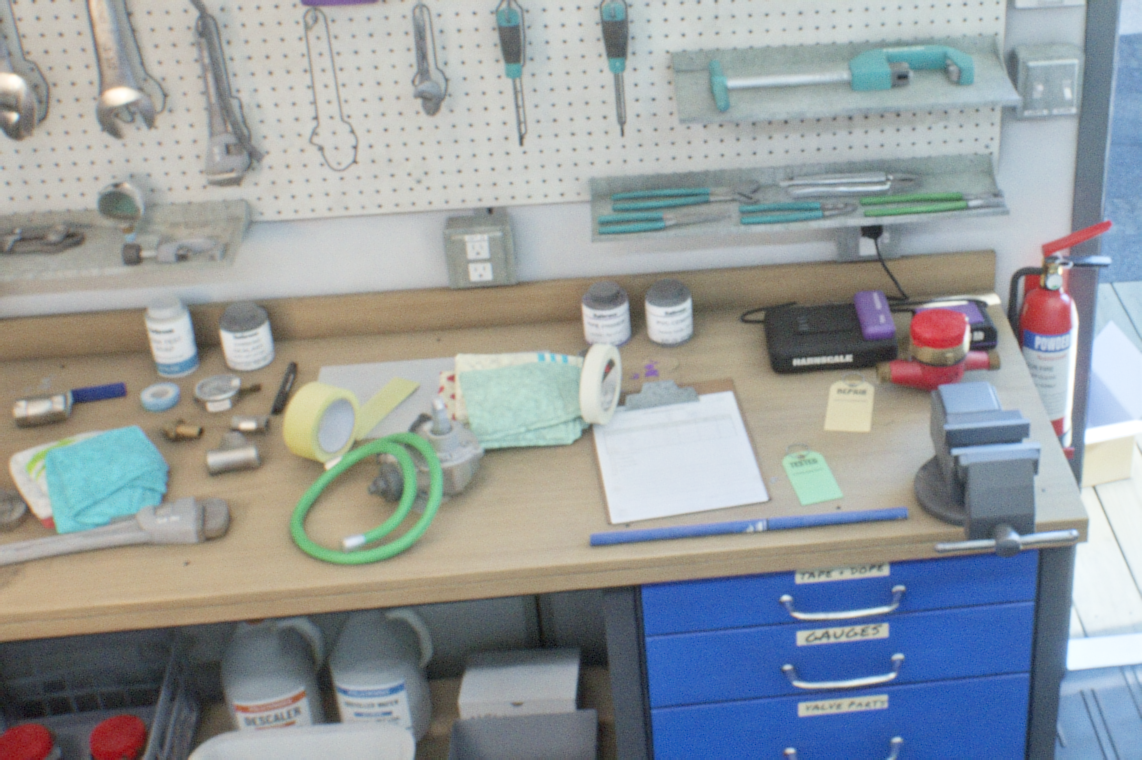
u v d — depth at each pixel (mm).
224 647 3040
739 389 2603
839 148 2688
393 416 2539
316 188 2602
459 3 2489
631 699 2437
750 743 2489
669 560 2263
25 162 2520
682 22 2550
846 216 2606
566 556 2256
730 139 2655
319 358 2684
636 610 2400
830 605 2380
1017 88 2649
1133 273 4741
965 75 2524
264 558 2254
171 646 3023
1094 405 4053
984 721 2531
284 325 2717
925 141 2703
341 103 2541
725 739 2478
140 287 2673
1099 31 2665
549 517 2329
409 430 2419
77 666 3017
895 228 2744
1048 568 2422
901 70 2516
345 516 2332
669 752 2476
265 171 2578
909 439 2486
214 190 2582
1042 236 2849
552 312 2771
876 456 2450
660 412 2542
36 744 2791
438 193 2634
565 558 2252
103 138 2518
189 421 2533
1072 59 2636
